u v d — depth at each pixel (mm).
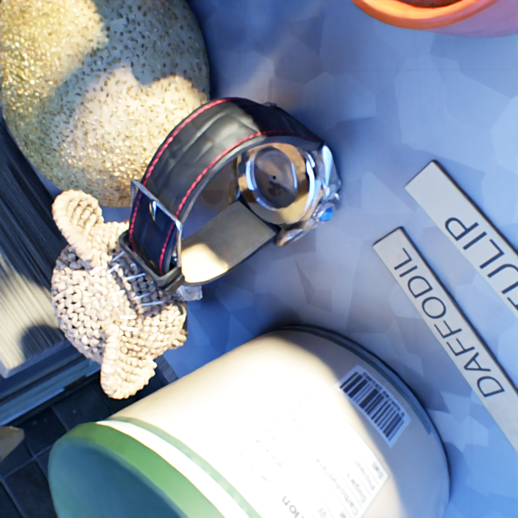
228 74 246
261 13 222
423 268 211
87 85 216
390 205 214
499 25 133
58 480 232
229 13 233
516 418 208
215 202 282
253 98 241
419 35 184
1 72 240
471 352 210
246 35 231
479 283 201
